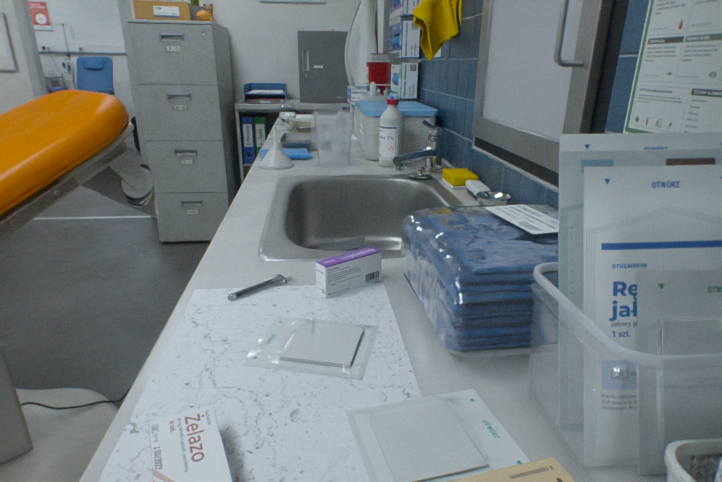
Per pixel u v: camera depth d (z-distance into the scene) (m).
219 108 3.047
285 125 2.365
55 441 1.469
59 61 8.588
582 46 0.725
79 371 1.964
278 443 0.396
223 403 0.442
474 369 0.496
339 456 0.384
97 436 1.535
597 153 0.400
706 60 0.522
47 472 1.329
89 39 8.519
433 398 0.450
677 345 0.361
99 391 1.847
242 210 1.014
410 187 1.290
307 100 3.424
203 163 3.150
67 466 1.369
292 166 1.431
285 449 0.390
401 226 1.330
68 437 1.504
